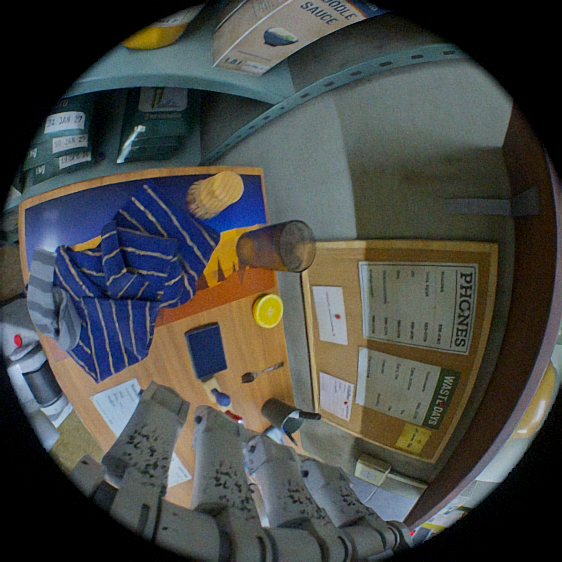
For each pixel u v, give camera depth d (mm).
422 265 270
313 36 150
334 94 287
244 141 484
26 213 138
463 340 240
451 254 236
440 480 211
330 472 59
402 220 287
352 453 479
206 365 375
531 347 83
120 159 405
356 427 431
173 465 321
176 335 344
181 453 340
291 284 491
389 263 306
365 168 303
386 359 344
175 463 325
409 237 286
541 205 67
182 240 318
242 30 133
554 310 59
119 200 256
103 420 238
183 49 154
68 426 577
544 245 72
